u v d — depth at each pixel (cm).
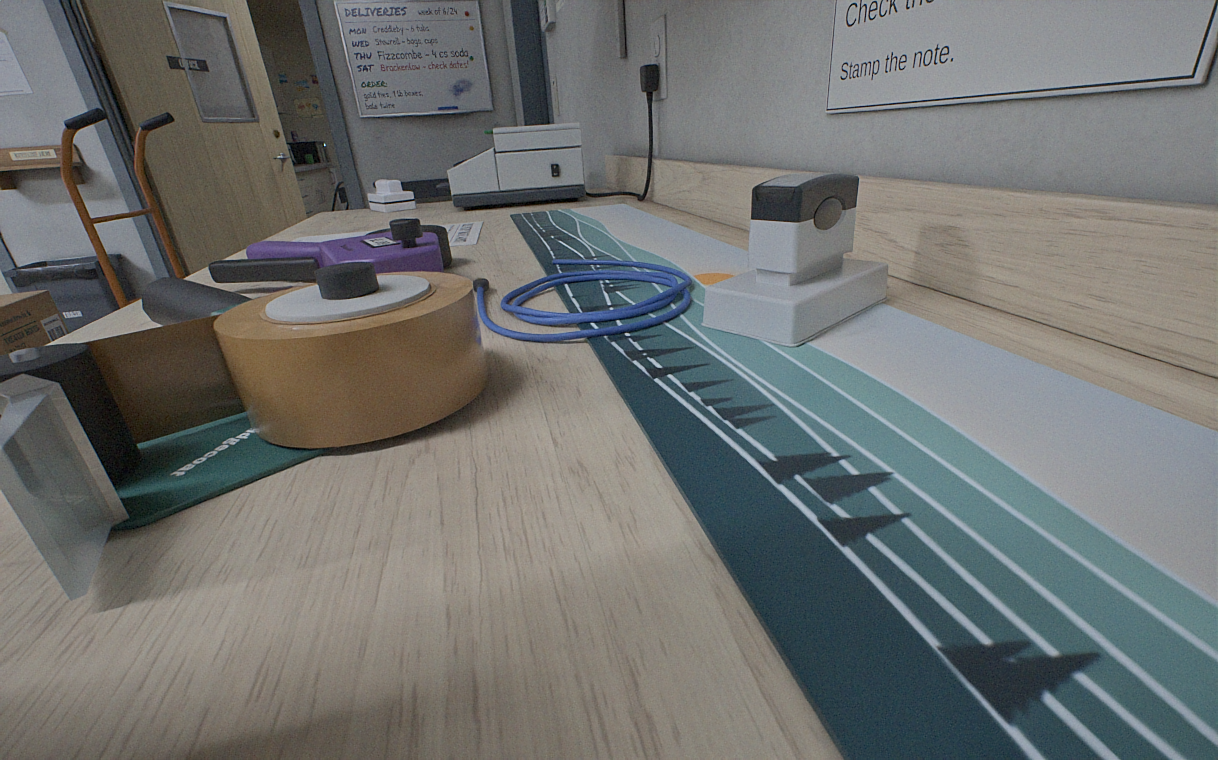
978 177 37.8
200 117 347.8
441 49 322.2
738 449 21.6
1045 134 33.0
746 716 12.2
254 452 23.8
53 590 17.2
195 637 15.1
